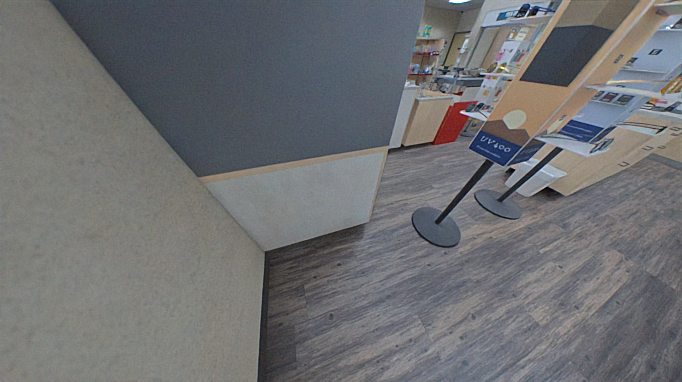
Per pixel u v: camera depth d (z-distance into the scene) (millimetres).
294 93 451
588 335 734
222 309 505
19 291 163
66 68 242
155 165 379
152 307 304
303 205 815
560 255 1062
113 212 275
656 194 1534
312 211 876
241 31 334
